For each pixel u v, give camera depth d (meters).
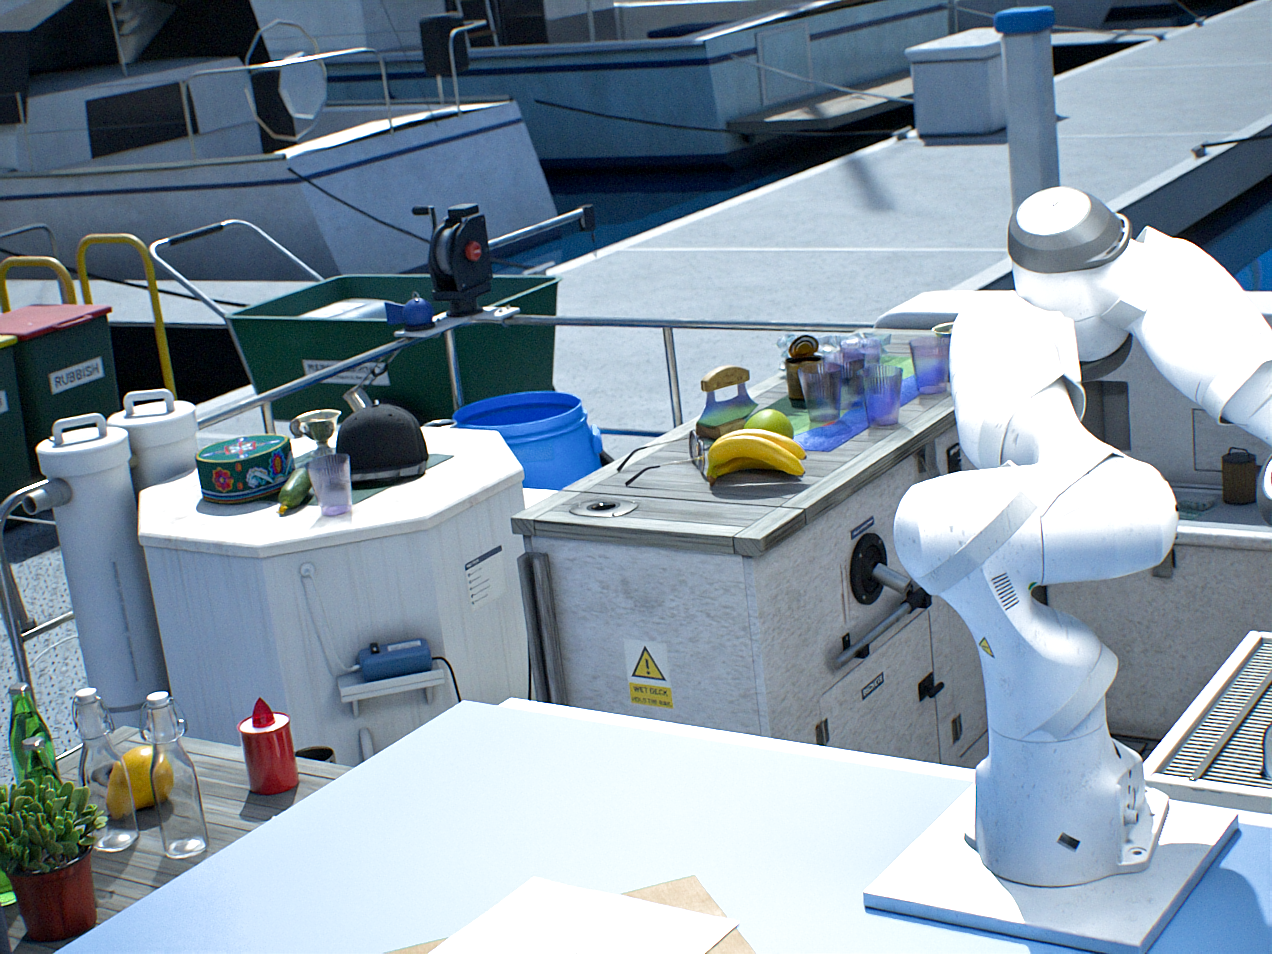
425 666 3.787
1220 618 4.171
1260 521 4.136
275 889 2.127
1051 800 1.901
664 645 3.510
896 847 2.060
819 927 1.924
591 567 3.546
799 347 4.137
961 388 1.990
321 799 2.331
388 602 3.836
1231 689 2.803
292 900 2.099
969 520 1.838
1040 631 1.866
